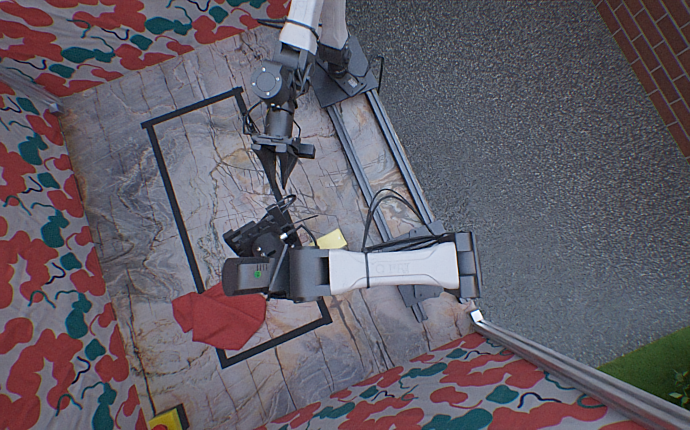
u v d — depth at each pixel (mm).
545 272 1748
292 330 887
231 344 875
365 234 503
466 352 771
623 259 1758
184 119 983
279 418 848
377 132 975
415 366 815
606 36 1965
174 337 885
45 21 769
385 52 1952
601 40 1961
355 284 424
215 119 983
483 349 749
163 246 924
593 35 1966
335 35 770
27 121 869
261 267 440
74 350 740
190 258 918
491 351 722
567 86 1915
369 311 895
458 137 1868
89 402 726
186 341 883
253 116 984
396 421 598
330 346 881
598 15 1987
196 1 871
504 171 1836
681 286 1735
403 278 422
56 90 960
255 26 1027
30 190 795
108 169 959
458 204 1807
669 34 1685
